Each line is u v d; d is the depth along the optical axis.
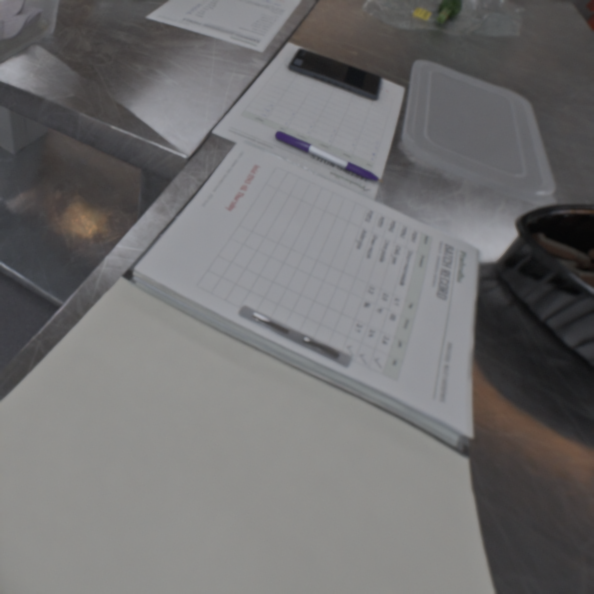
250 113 0.631
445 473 0.289
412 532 0.265
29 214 1.306
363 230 0.452
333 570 0.250
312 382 0.349
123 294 0.423
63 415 0.332
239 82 0.694
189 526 0.265
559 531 0.278
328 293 0.395
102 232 1.265
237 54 0.757
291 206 0.479
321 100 0.660
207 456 0.305
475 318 0.385
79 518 0.269
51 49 0.755
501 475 0.293
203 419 0.329
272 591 0.242
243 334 0.378
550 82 0.747
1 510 0.270
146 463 0.302
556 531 0.278
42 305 1.428
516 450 0.304
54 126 0.673
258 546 0.256
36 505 0.275
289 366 0.363
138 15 0.855
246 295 0.398
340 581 0.247
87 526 0.265
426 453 0.298
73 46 0.763
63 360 0.370
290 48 0.774
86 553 0.253
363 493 0.278
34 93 0.662
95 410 0.336
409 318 0.367
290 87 0.683
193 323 0.400
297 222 0.463
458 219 0.485
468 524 0.271
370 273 0.410
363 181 0.533
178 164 0.581
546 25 0.965
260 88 0.677
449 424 0.296
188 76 0.702
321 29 0.848
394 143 0.594
